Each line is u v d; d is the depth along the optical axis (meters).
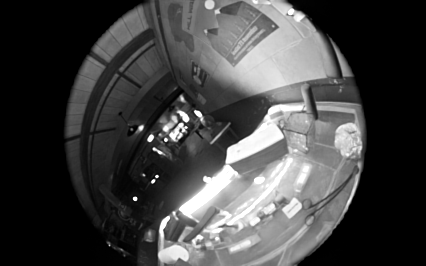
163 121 5.216
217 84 0.803
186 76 1.147
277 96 0.399
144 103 1.535
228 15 0.113
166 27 0.264
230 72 0.530
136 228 0.930
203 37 0.326
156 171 3.593
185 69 0.947
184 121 12.773
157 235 0.221
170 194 2.741
